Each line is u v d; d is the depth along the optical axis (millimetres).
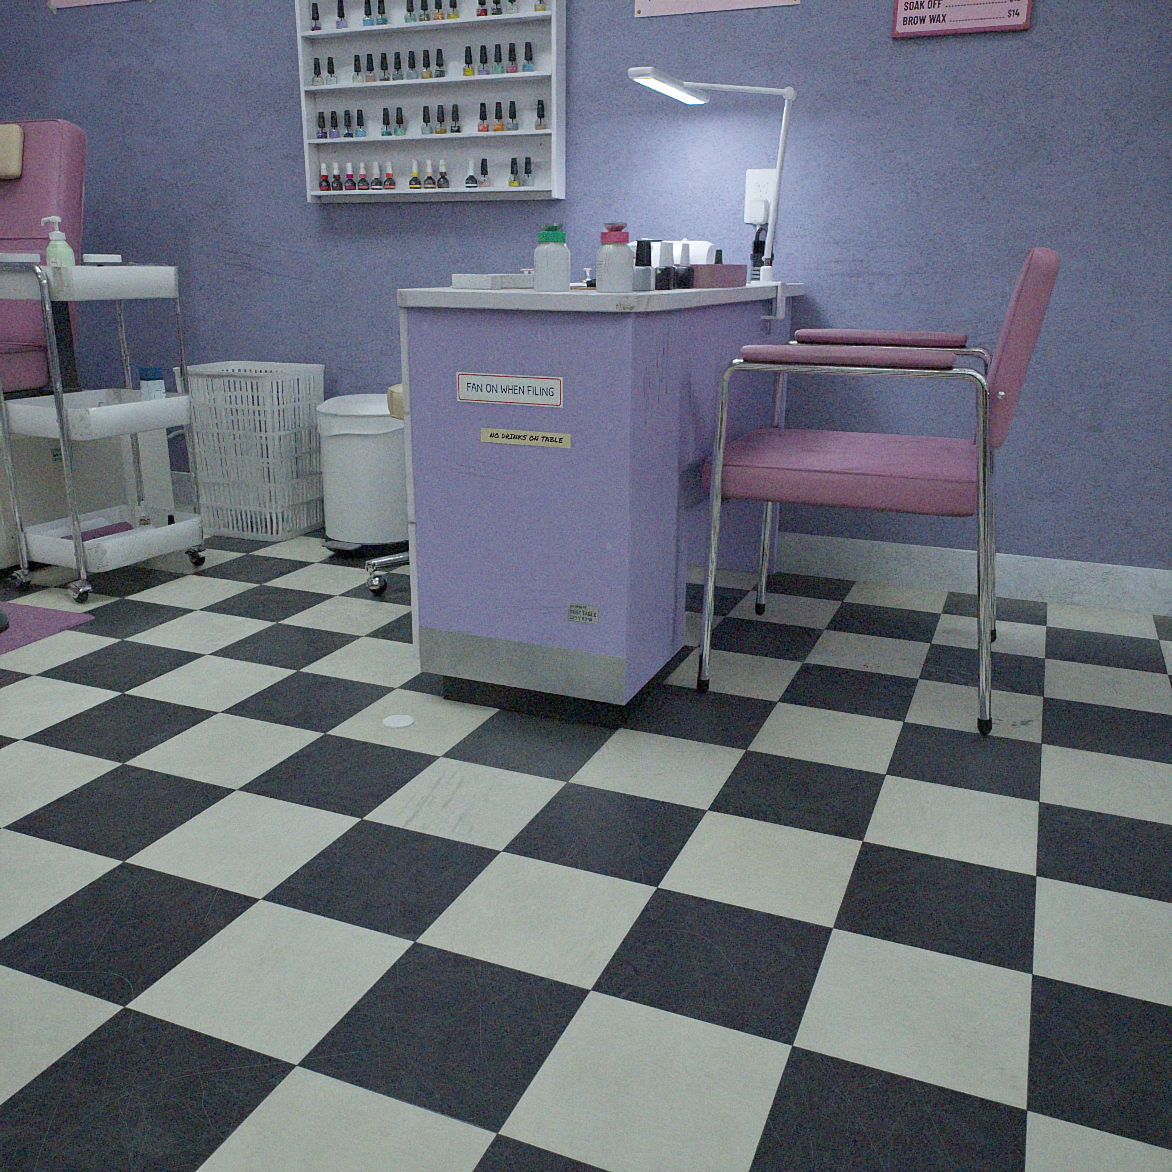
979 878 1492
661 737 1929
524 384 1824
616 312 1730
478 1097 1095
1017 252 2550
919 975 1288
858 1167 1013
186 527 2846
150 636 2426
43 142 2984
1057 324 2557
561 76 2827
